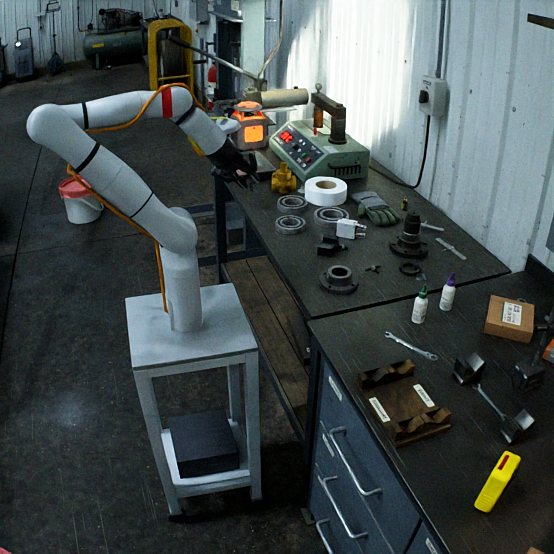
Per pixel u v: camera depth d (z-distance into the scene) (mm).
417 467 925
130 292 2949
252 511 1767
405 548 960
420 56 1955
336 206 1963
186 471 1628
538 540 738
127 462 1933
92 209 3643
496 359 1184
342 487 1292
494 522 793
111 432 2064
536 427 986
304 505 1795
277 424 2153
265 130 2439
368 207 1906
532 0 1297
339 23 2575
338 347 1235
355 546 1254
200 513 1748
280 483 1885
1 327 2611
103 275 3090
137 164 4620
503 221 1672
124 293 2939
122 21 8864
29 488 1746
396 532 994
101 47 8469
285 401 1994
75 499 1740
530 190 1520
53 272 3102
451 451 954
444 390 1104
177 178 4339
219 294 1564
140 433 2074
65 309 2786
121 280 3050
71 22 8519
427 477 902
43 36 8449
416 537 905
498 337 1255
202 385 2343
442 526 800
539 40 1326
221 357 1349
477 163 1762
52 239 3455
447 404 1067
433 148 2013
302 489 1861
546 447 934
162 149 4945
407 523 940
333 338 1263
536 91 1399
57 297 2879
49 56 8690
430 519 817
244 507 1782
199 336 1398
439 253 1685
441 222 1873
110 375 2365
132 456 1963
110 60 9148
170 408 2210
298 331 2300
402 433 964
